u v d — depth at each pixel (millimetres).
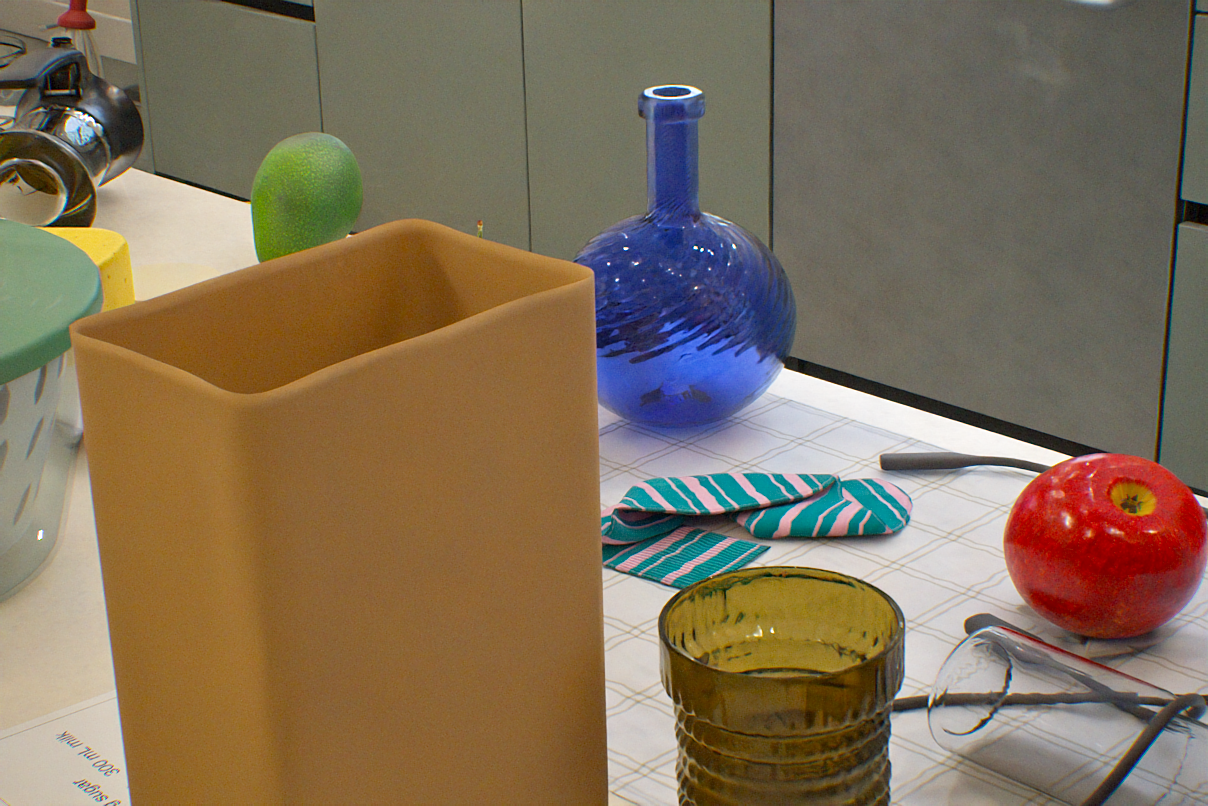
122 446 735
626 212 3512
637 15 3369
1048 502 1006
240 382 791
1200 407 2944
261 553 703
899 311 3220
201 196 1621
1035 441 3227
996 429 3266
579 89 3494
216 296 774
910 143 3115
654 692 999
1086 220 2968
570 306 760
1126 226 2931
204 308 771
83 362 732
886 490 1167
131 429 729
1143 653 1019
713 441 1230
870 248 3219
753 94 3270
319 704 733
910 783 931
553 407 769
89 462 749
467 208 3748
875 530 1117
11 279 1065
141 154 4717
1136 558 988
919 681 1002
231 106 4074
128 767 795
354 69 3824
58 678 1024
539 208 3636
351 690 743
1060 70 2921
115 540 753
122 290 1377
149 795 792
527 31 3528
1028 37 2937
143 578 751
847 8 3113
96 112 1575
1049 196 2994
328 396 703
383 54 3764
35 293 1057
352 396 710
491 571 771
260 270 783
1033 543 1007
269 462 692
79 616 1075
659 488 1141
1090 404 3056
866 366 3292
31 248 1109
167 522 732
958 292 3141
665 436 1238
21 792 940
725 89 3302
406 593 746
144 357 711
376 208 3900
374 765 761
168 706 768
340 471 714
